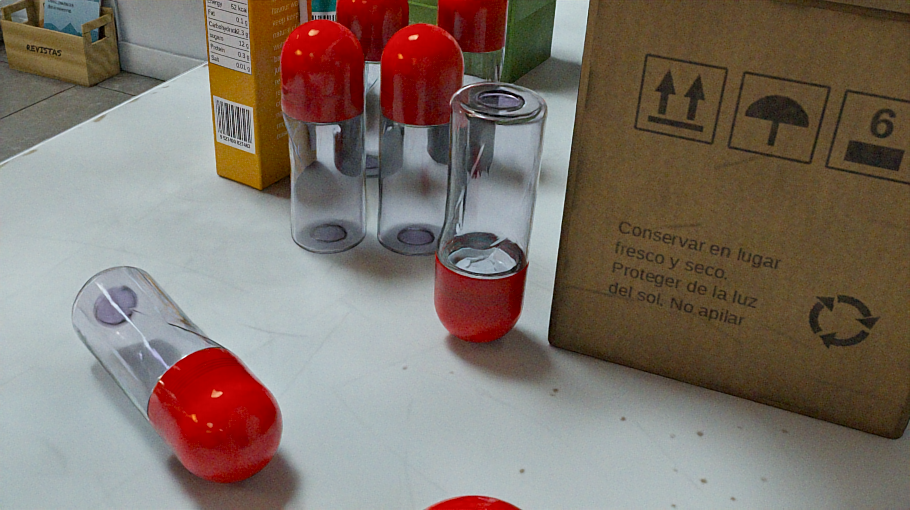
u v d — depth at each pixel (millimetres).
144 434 371
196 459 332
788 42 334
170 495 346
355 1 506
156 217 509
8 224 495
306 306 448
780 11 331
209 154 573
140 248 482
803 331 382
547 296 465
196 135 594
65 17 2981
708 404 404
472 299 403
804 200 358
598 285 407
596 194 388
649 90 360
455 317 411
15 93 2867
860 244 357
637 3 347
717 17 339
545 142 611
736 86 348
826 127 343
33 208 510
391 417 387
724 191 367
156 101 633
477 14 526
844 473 373
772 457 379
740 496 360
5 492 343
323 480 356
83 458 359
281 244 492
